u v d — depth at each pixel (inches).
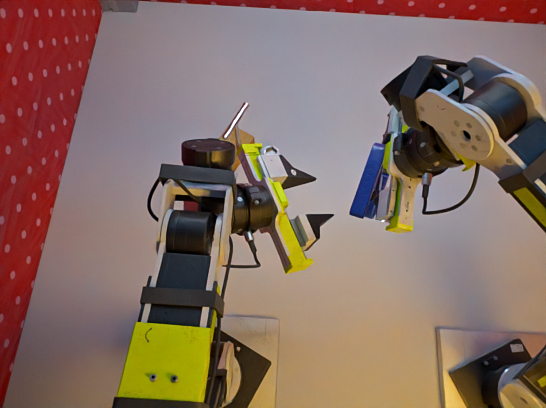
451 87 17.91
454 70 19.21
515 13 42.47
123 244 34.70
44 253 34.32
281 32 42.49
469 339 31.98
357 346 32.31
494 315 33.30
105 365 31.51
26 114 31.22
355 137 38.53
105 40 41.73
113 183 36.53
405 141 21.46
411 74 18.04
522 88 16.35
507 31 43.10
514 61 41.82
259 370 30.40
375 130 38.82
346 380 31.46
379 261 34.61
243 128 38.63
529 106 16.56
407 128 23.26
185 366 15.66
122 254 34.41
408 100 18.10
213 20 42.85
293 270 22.54
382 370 31.75
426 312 33.28
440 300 33.62
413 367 31.86
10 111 29.39
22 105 30.69
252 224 22.08
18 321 31.72
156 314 16.77
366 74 40.94
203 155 19.52
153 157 37.45
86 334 32.24
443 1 41.66
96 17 41.60
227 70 40.79
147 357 15.78
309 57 41.50
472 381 30.41
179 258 18.04
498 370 29.41
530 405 25.35
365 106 39.69
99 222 35.30
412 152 20.70
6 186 29.42
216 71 40.72
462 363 31.38
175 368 15.61
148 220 35.44
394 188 22.73
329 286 33.83
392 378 31.57
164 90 39.87
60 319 32.58
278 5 43.17
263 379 30.75
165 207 18.83
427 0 41.66
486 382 29.79
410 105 18.19
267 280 33.91
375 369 31.77
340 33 42.59
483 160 17.01
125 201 35.99
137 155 37.49
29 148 31.84
